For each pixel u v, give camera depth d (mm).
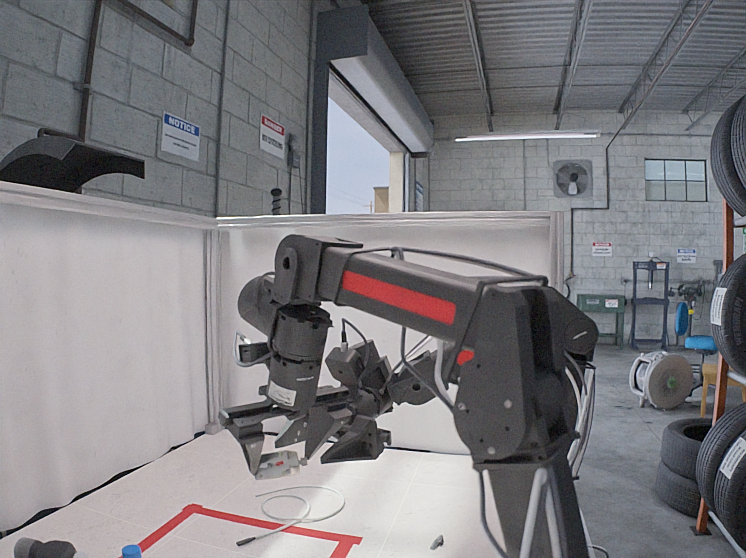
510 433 302
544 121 8293
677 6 4401
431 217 1111
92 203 827
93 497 815
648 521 2129
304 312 500
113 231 934
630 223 7944
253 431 476
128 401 971
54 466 756
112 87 1779
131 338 982
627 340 8013
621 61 5977
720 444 1751
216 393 1257
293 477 993
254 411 500
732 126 1621
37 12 1367
